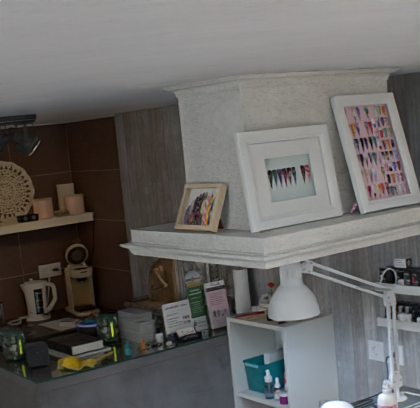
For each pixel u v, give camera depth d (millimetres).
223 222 2612
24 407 3598
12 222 5276
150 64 1774
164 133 4702
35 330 5032
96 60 1557
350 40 1646
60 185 5489
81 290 5437
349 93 2718
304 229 2406
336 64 2370
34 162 5481
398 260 3408
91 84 2213
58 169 5581
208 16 1101
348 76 2704
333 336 3838
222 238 2448
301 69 2460
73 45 1273
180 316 4028
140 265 5084
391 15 1272
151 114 4780
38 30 1061
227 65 2024
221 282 4131
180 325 4023
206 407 3944
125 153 5052
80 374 3566
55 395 3500
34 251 5492
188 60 1769
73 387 3548
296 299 3000
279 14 1149
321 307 3888
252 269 4249
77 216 5377
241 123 2482
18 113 3552
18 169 5395
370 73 2752
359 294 3686
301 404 3735
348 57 2126
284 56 1908
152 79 2268
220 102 2546
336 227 2460
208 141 2618
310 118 2624
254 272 4240
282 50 1741
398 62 2527
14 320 5350
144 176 4920
